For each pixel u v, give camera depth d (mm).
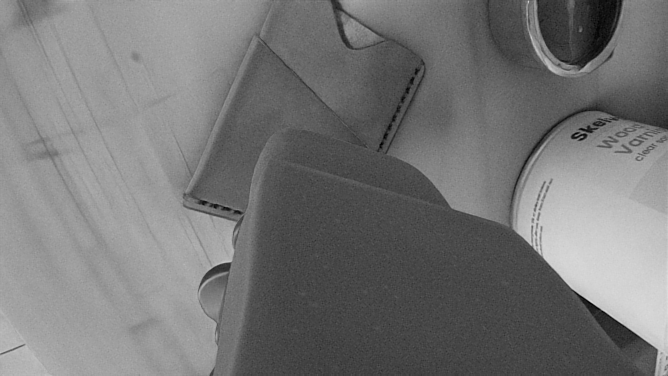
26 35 133
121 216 167
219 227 184
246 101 157
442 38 189
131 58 148
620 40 228
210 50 157
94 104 149
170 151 165
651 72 248
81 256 167
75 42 140
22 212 152
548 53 173
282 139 56
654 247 159
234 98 156
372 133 184
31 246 158
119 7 141
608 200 182
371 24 175
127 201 166
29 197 151
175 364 201
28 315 166
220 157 161
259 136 163
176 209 174
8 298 161
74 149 152
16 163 146
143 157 162
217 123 159
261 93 158
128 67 149
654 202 164
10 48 132
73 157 153
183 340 197
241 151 163
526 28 167
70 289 169
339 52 164
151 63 151
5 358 998
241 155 163
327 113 170
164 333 193
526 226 230
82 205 160
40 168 150
